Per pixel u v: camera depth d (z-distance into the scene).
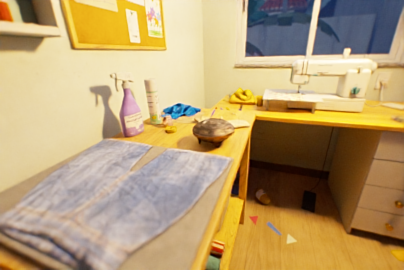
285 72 1.582
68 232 0.347
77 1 0.621
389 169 1.013
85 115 0.704
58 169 0.552
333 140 1.636
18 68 0.507
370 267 1.044
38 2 0.505
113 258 0.302
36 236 0.346
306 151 1.748
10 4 0.472
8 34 0.474
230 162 0.567
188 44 1.454
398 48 1.354
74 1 0.613
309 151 1.739
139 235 0.340
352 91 1.102
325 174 1.750
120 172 0.528
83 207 0.406
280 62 1.641
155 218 0.374
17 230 0.360
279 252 1.136
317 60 1.148
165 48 1.131
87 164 0.569
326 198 1.540
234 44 1.642
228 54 1.688
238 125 0.850
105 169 0.542
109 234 0.341
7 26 0.415
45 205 0.414
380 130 0.984
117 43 0.794
